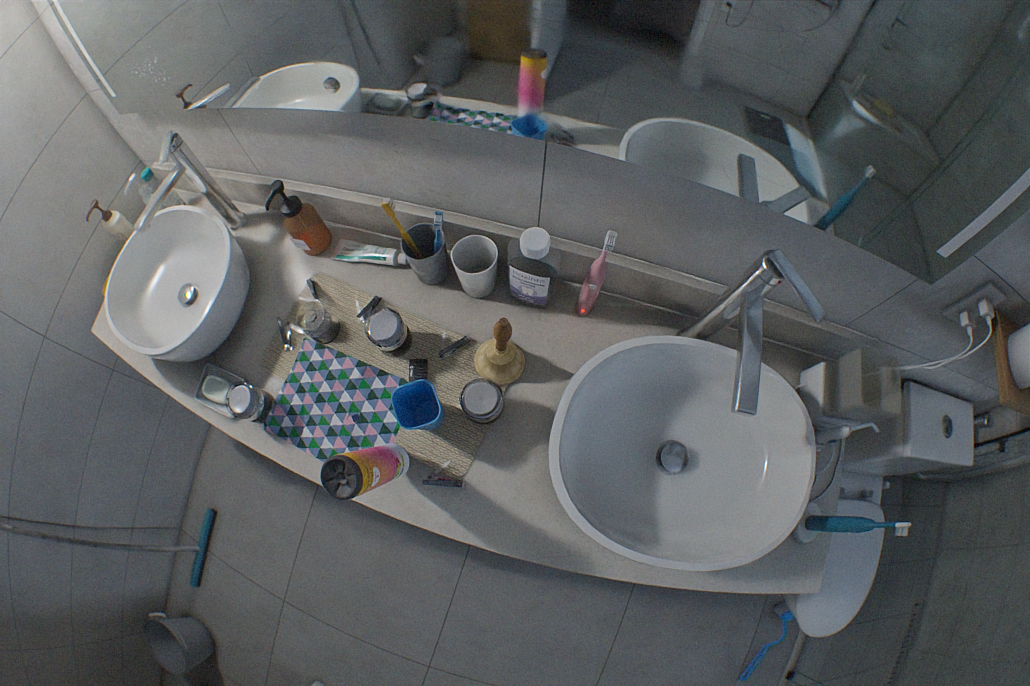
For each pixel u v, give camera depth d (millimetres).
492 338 672
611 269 636
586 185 508
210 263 709
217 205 684
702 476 559
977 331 400
